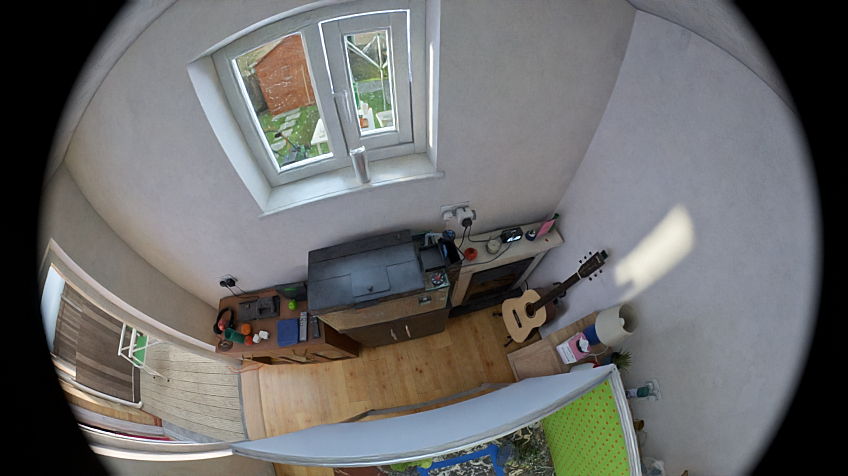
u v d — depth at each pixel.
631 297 0.836
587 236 1.114
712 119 0.236
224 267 0.939
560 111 0.728
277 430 1.229
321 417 1.368
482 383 1.578
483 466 0.637
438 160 0.837
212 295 1.102
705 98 0.224
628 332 0.764
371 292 0.862
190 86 0.271
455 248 1.000
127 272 0.439
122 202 0.318
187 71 0.228
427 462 0.620
